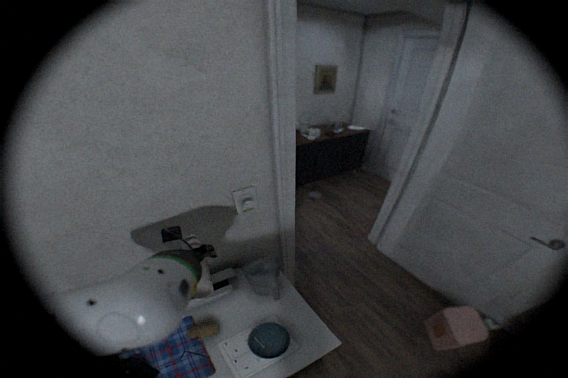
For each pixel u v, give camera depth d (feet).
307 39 6.302
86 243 1.497
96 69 0.960
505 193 2.809
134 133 1.278
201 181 1.768
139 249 1.820
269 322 1.995
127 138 1.271
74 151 1.131
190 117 1.414
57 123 0.997
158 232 1.830
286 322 2.058
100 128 1.148
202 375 1.535
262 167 2.027
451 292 4.219
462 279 3.902
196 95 1.346
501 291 3.234
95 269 1.670
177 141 1.466
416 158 4.003
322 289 4.819
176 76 1.210
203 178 1.762
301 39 6.209
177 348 1.740
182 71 1.210
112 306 0.568
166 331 0.610
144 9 0.896
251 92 1.532
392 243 5.282
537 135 2.218
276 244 2.995
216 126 1.554
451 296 4.248
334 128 8.242
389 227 5.162
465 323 3.171
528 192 2.533
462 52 2.496
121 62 1.007
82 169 1.214
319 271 5.279
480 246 3.397
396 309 4.299
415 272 4.960
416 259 4.792
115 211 1.501
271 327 1.992
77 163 1.178
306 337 1.914
